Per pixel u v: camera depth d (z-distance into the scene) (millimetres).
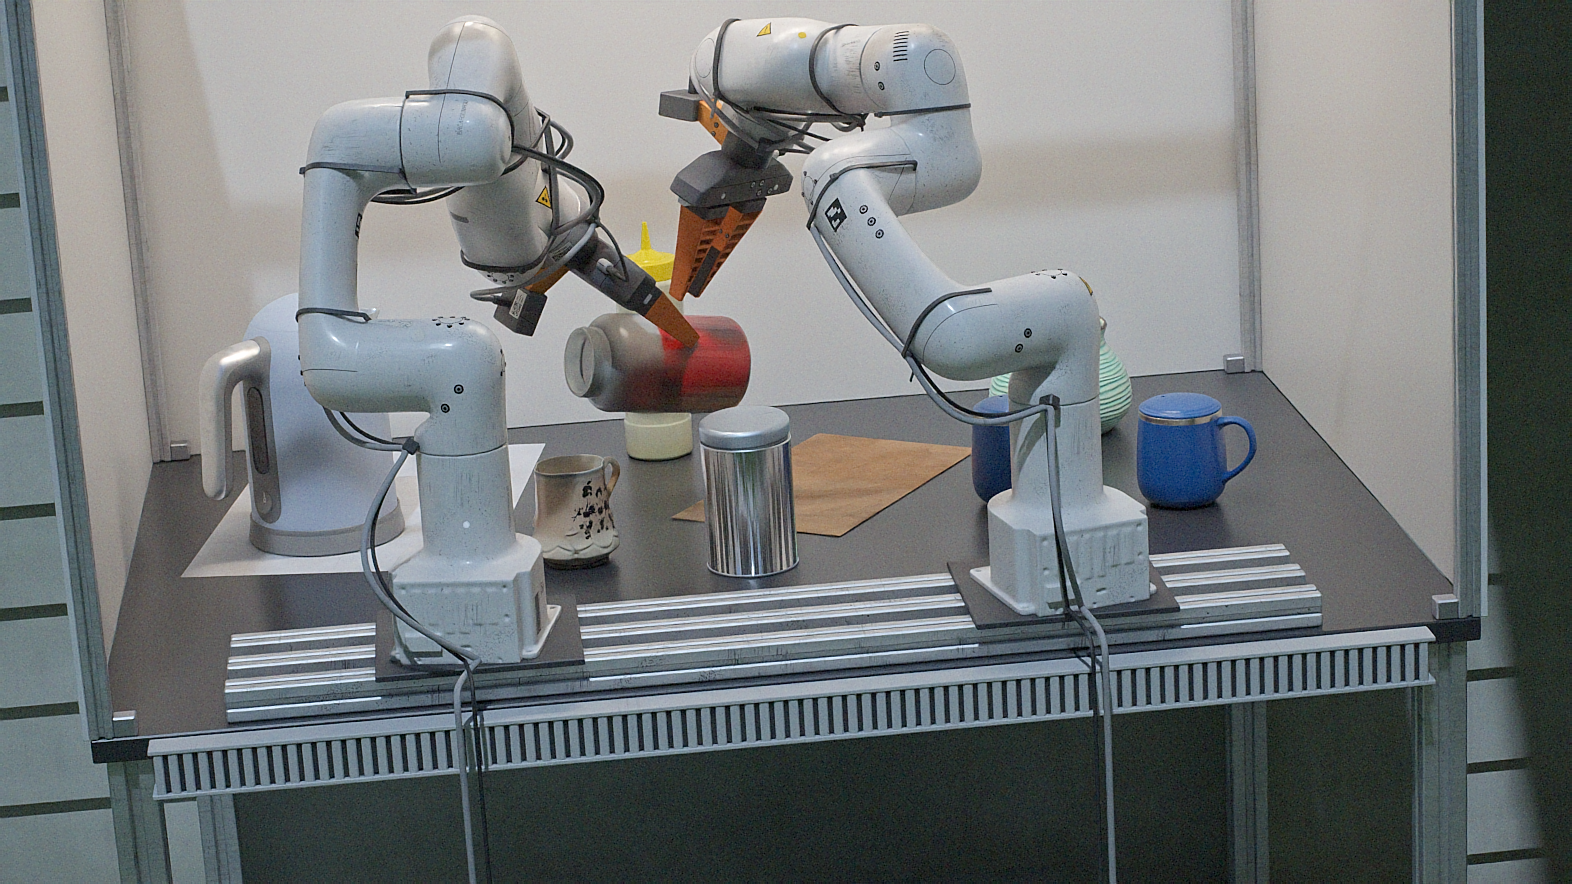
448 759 3112
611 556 3515
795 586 3300
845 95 3313
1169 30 3927
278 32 3826
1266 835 4141
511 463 3838
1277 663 3169
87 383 3323
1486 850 4286
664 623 3224
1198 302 4013
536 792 4139
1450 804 3265
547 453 3868
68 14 3413
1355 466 3629
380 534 3586
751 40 3350
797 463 3776
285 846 4119
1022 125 3938
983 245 3970
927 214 3954
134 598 3472
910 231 3957
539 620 3160
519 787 4136
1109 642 3189
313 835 4120
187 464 3905
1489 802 4276
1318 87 3647
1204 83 3947
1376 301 3488
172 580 3519
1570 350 4131
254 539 3599
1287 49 3768
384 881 4150
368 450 3564
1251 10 3910
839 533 3539
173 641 3343
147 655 3310
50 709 4051
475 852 4143
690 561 3486
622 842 4160
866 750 4172
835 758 4170
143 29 3810
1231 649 3173
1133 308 4007
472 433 3114
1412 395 3382
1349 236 3573
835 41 3324
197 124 3843
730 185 3463
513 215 3299
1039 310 3127
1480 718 4245
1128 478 3665
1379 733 4235
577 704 3133
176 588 3494
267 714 3125
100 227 3560
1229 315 4021
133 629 3383
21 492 3971
